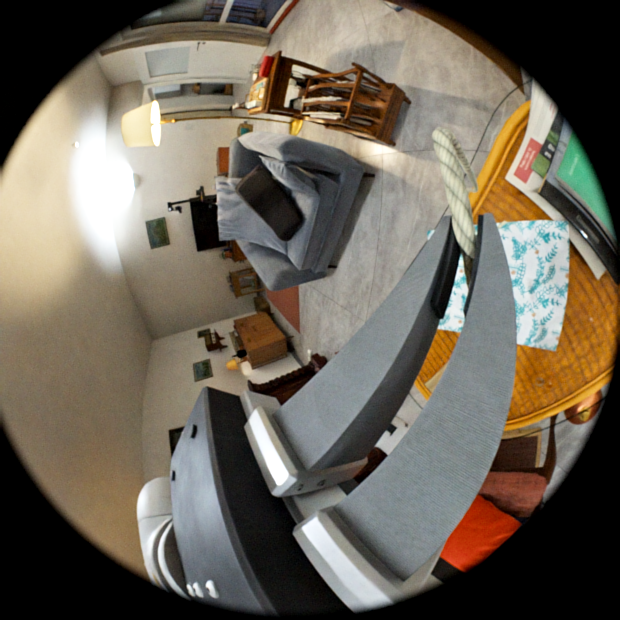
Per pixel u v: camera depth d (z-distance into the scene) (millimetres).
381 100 469
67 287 929
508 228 191
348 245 1319
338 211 992
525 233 160
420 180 683
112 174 1608
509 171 137
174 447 1416
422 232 785
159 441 1436
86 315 1212
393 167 781
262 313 3336
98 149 1119
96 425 786
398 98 452
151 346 3001
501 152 141
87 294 1288
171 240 2714
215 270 3383
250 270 3618
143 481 900
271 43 903
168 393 2123
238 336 2777
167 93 2045
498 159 155
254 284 3581
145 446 1311
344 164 748
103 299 1645
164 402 1971
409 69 345
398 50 285
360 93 471
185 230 2778
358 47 416
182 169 2269
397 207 866
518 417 179
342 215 1031
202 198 2019
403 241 907
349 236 1281
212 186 2444
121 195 1878
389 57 358
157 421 1678
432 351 442
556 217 84
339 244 1404
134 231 2274
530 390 166
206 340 2999
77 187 926
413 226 821
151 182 2087
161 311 3091
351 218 1207
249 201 1055
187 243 2894
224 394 72
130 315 2417
